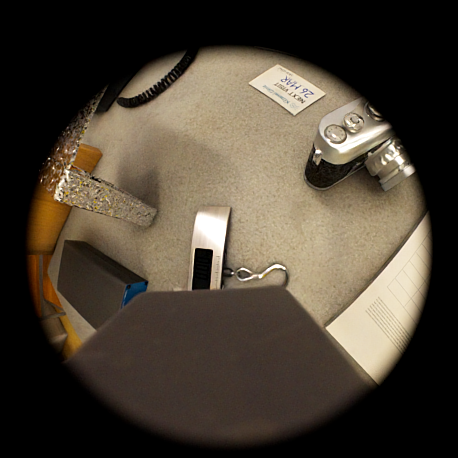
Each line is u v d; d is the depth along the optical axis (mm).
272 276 170
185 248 197
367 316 137
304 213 164
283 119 172
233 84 191
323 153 106
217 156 191
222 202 187
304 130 166
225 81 194
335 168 115
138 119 231
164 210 207
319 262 159
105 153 247
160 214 208
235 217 183
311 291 159
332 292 154
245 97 185
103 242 235
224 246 174
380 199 144
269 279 171
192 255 177
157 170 213
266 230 173
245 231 179
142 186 218
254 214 177
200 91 203
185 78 213
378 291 136
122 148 236
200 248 177
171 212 204
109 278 179
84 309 192
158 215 209
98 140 257
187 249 196
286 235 168
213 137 194
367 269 146
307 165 144
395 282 131
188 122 205
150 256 209
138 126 230
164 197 208
